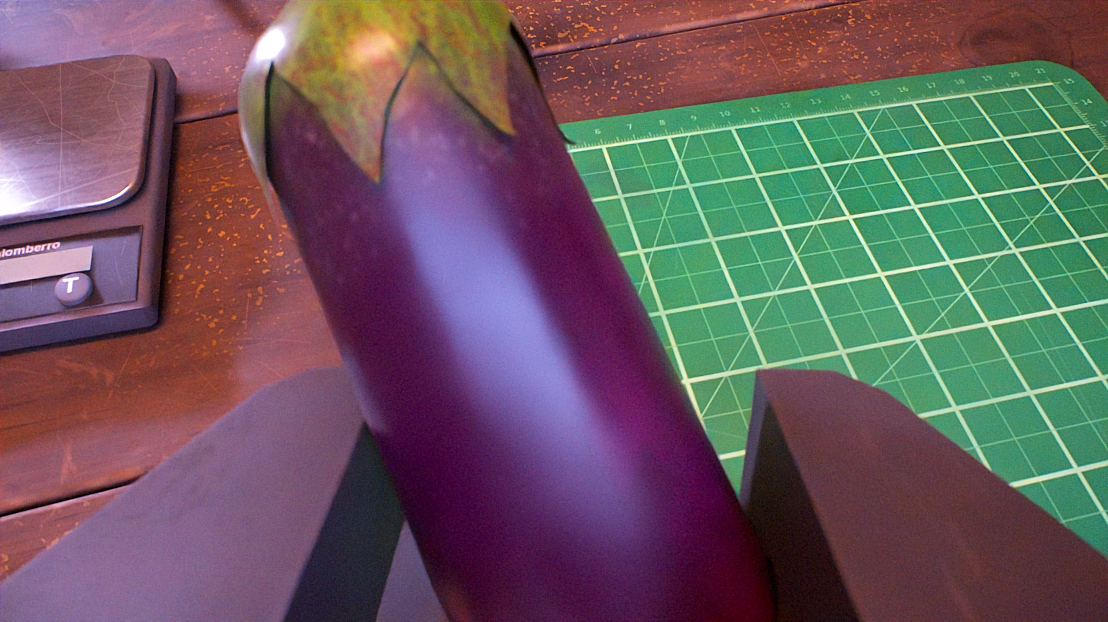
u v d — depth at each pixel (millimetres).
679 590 79
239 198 270
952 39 325
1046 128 290
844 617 66
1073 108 297
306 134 71
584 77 308
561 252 75
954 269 252
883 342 236
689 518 80
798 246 257
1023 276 251
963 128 289
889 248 257
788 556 83
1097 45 324
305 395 93
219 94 300
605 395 76
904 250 256
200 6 331
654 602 78
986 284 249
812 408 90
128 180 247
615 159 278
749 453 101
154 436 219
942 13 335
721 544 83
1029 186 273
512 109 75
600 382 76
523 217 73
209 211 267
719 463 89
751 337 236
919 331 238
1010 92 301
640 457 77
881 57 317
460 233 71
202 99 298
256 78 73
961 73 307
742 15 332
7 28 322
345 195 72
